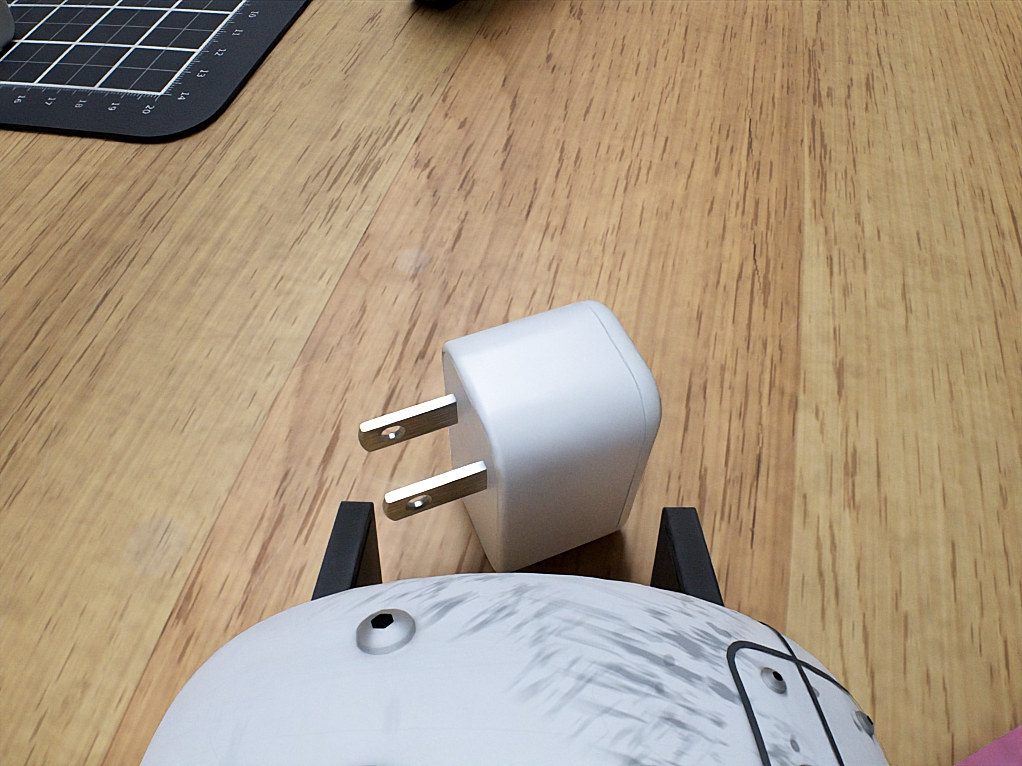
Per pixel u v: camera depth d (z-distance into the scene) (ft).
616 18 0.837
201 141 0.691
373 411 0.521
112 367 0.537
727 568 0.461
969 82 0.798
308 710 0.180
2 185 0.656
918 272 0.615
